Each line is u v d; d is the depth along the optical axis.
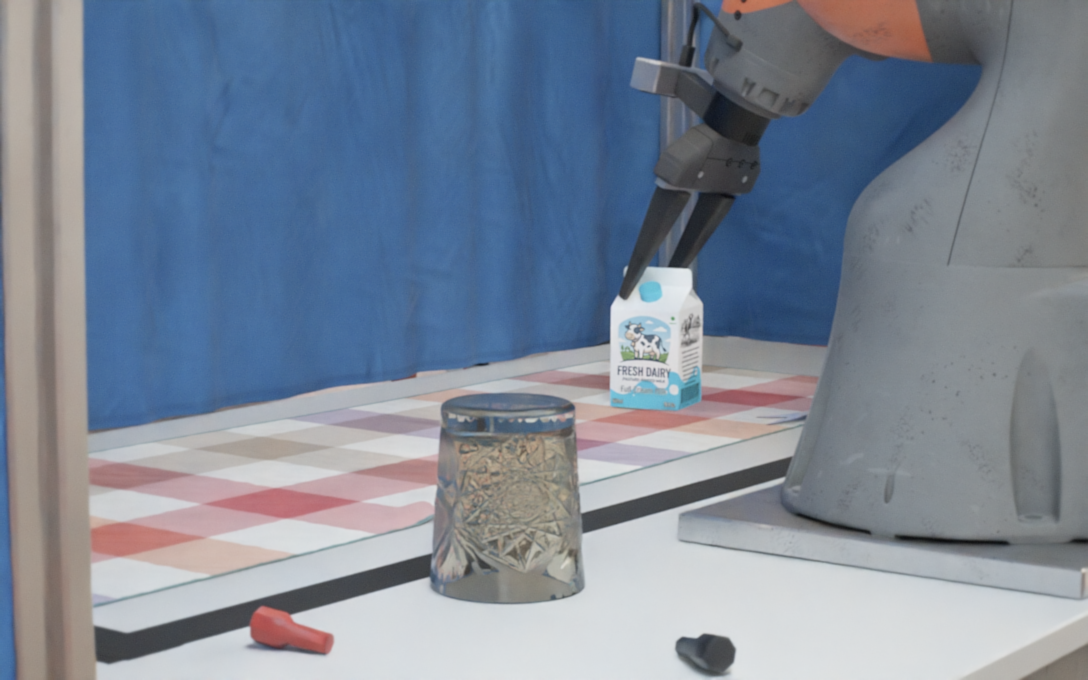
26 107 0.617
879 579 1.324
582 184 2.307
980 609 1.252
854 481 1.374
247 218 1.938
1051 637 1.207
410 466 1.668
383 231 2.072
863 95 2.313
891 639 1.189
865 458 1.372
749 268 2.405
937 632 1.203
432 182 2.135
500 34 2.184
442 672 1.123
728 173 1.913
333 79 2.014
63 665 0.648
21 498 0.628
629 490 1.588
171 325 1.877
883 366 1.375
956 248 1.351
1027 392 1.351
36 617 0.635
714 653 1.113
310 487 1.585
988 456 1.340
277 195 1.956
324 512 1.501
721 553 1.392
